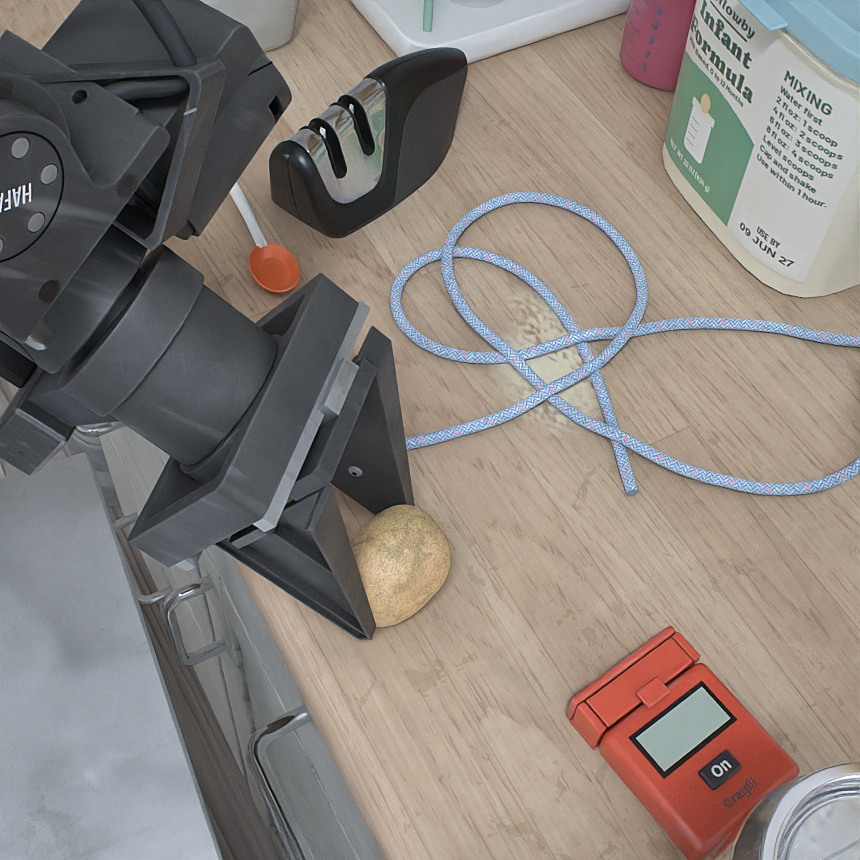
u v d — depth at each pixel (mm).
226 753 1352
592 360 557
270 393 388
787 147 545
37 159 301
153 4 321
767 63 536
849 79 498
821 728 465
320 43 709
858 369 577
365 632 456
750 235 595
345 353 415
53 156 305
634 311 579
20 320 328
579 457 538
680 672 473
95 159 334
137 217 372
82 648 536
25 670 528
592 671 475
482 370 565
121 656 534
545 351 565
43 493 583
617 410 555
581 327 584
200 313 385
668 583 501
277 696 694
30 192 304
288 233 614
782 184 559
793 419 556
